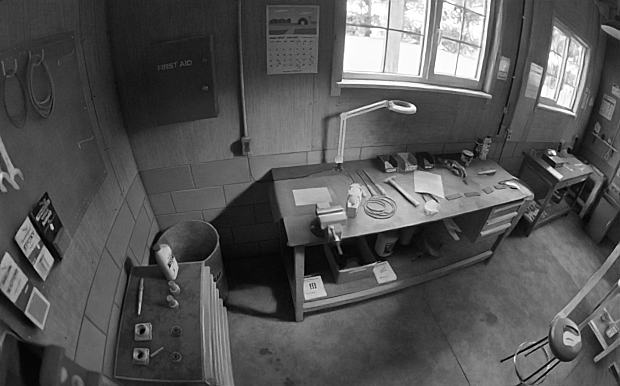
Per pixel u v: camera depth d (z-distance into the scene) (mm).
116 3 948
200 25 1192
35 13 416
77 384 238
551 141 2480
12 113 434
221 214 1972
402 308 1906
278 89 1530
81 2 692
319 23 1337
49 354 210
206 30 1219
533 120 2172
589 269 1898
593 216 2278
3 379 124
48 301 543
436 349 1581
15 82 408
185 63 1173
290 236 1317
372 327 1784
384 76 1692
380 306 1933
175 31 1170
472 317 1761
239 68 1381
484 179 1804
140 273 1243
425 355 1554
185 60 1164
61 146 722
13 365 162
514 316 1686
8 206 429
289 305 1945
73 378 241
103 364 738
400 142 1958
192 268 1313
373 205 1526
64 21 615
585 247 2202
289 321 1830
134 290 1148
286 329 1774
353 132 1820
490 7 1422
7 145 412
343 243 2197
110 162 1200
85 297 783
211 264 1631
